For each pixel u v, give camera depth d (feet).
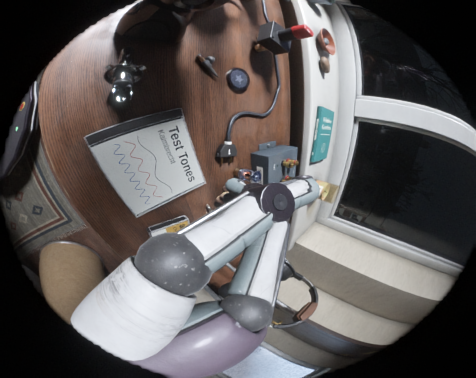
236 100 0.806
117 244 0.633
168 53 0.459
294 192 0.212
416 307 0.722
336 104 1.341
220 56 0.614
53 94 0.236
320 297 1.944
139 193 0.624
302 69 0.986
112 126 0.470
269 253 0.184
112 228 0.598
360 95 1.217
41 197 1.590
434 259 1.007
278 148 1.138
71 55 0.180
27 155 1.170
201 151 0.797
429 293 0.670
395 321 0.968
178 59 0.503
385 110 1.077
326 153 1.435
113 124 0.469
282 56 0.871
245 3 0.448
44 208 1.664
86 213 0.494
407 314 0.815
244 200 0.177
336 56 1.047
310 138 1.165
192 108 0.665
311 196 0.222
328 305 1.771
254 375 1.488
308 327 1.622
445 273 0.751
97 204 0.523
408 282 1.025
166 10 0.184
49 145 0.312
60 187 1.898
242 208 0.165
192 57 0.535
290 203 0.189
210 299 4.203
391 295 1.092
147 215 0.713
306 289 2.138
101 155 0.462
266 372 1.617
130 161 0.551
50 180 1.700
